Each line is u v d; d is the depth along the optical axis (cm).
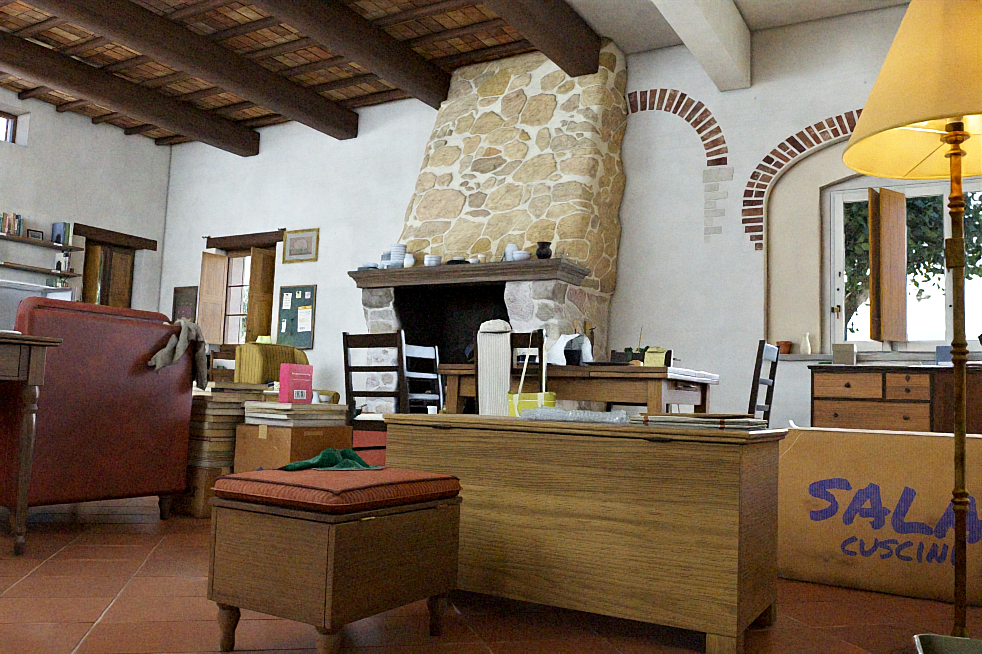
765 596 204.9
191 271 1064.5
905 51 183.0
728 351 698.1
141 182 1069.7
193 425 366.3
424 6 688.9
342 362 917.1
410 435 229.0
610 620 212.8
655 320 734.4
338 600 158.9
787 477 274.4
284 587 163.9
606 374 398.8
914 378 573.5
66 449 301.5
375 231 911.0
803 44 689.9
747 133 707.7
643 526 192.1
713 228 715.0
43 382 267.5
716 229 713.5
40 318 293.5
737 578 180.0
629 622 211.4
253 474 177.0
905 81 178.2
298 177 980.8
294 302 962.3
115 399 319.8
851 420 592.2
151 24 697.3
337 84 861.1
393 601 174.2
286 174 991.8
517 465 210.8
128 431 324.6
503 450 213.4
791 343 674.0
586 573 198.3
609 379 404.2
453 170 775.6
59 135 969.9
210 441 357.9
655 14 690.6
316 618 158.9
